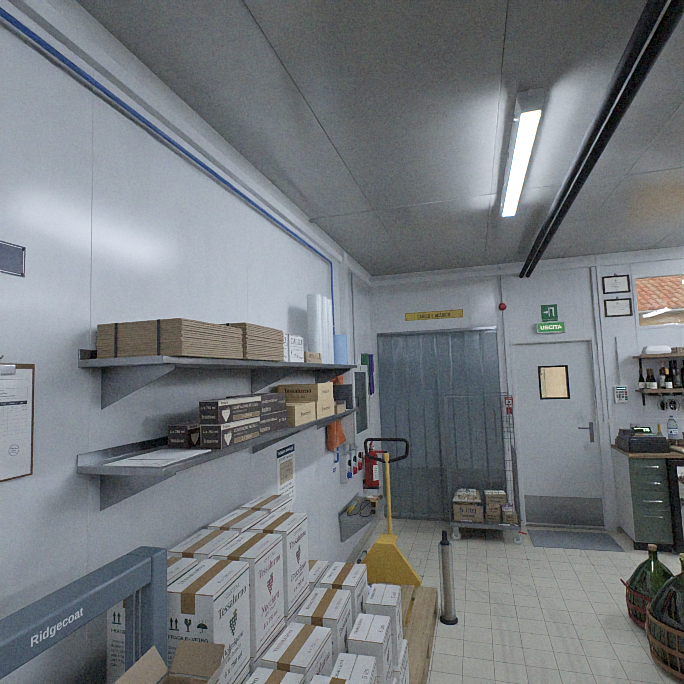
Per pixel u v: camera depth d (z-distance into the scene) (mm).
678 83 2006
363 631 1826
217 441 1706
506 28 1649
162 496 1832
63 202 1460
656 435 4402
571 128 2353
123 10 1511
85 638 1445
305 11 1541
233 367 2135
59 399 1405
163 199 1946
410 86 1963
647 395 4841
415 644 2700
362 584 2195
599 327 5000
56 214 1432
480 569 4019
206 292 2223
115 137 1696
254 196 2794
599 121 1972
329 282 4193
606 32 1685
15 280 1290
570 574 3862
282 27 1608
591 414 5019
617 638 2931
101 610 1017
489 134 2384
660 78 1967
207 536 1824
